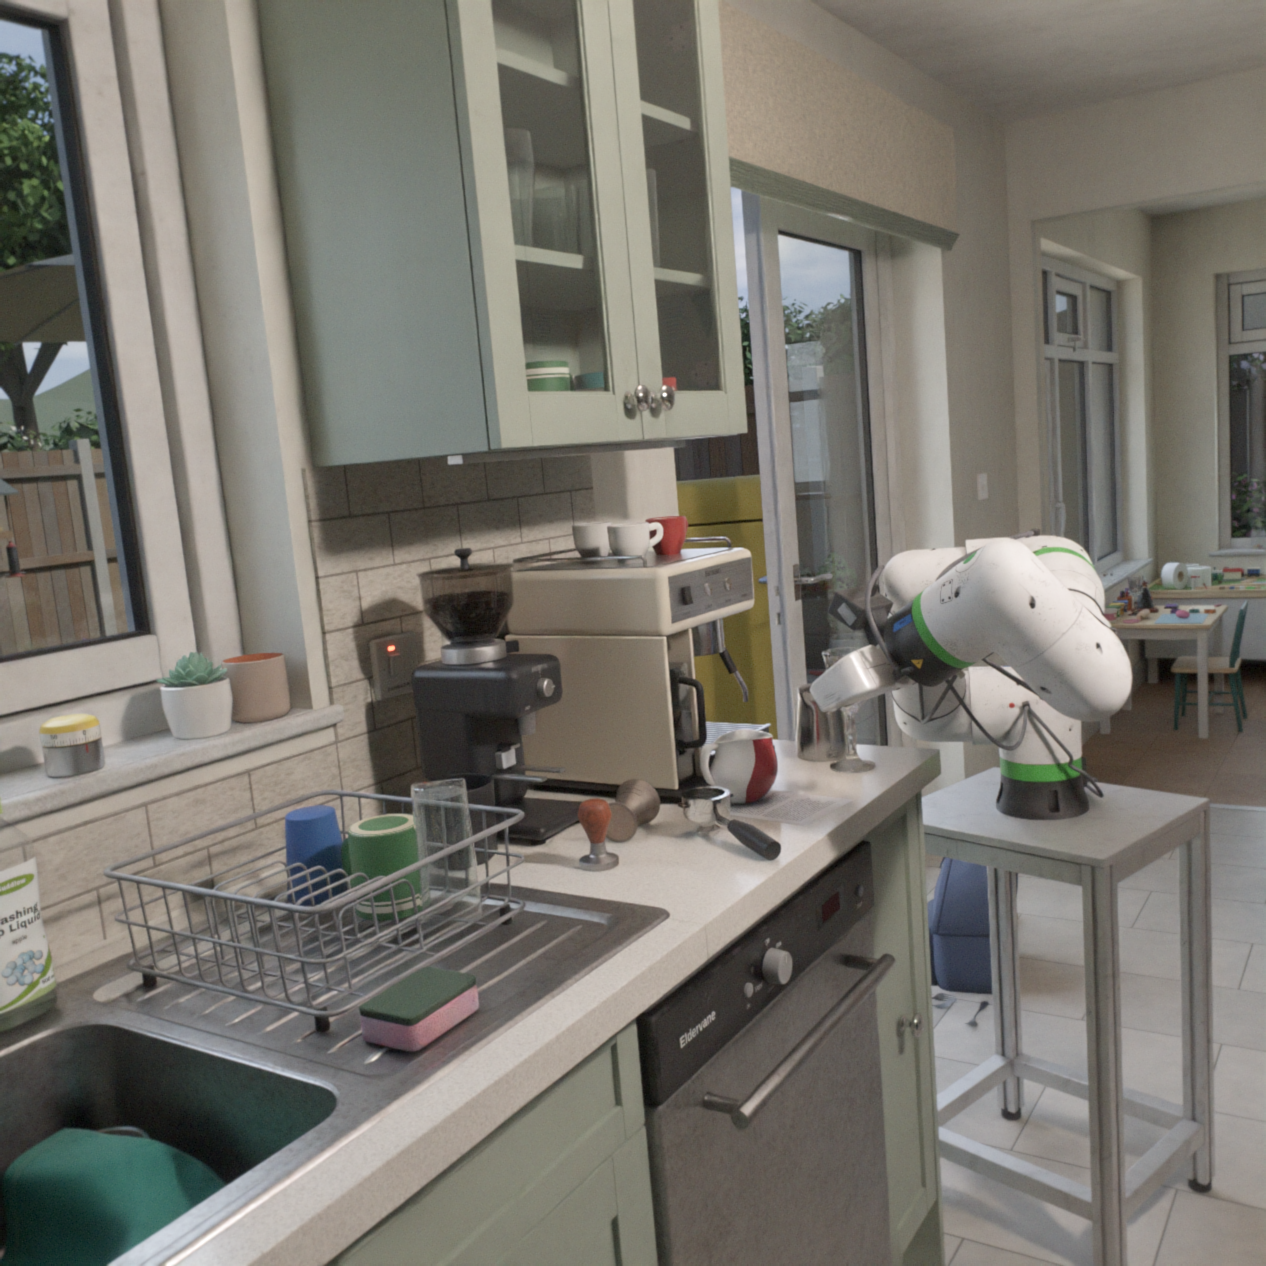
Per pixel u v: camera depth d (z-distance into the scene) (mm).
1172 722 5591
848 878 1655
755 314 3199
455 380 1480
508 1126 1065
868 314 3765
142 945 1360
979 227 4072
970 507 4020
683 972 1247
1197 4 3206
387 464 1741
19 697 1442
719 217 1905
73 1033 1166
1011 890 2434
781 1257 1500
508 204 1467
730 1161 1386
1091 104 4136
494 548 1944
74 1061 1166
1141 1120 2463
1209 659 5536
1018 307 4378
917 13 3092
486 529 1927
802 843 1516
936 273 3769
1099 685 1338
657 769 1734
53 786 1316
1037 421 4410
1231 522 6785
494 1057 1032
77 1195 1032
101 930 1370
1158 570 6895
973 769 4074
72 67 1500
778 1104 1489
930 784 4063
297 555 1615
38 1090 1143
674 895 1375
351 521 1683
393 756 1757
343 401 1584
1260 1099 2501
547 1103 1126
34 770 1405
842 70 3013
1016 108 4104
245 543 1656
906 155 3390
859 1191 1709
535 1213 1099
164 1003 1209
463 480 1879
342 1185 863
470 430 1480
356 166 1506
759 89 2639
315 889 1378
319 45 1505
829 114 2950
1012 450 4425
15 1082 1125
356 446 1585
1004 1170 2115
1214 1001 2931
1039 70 3684
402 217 1481
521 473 2000
